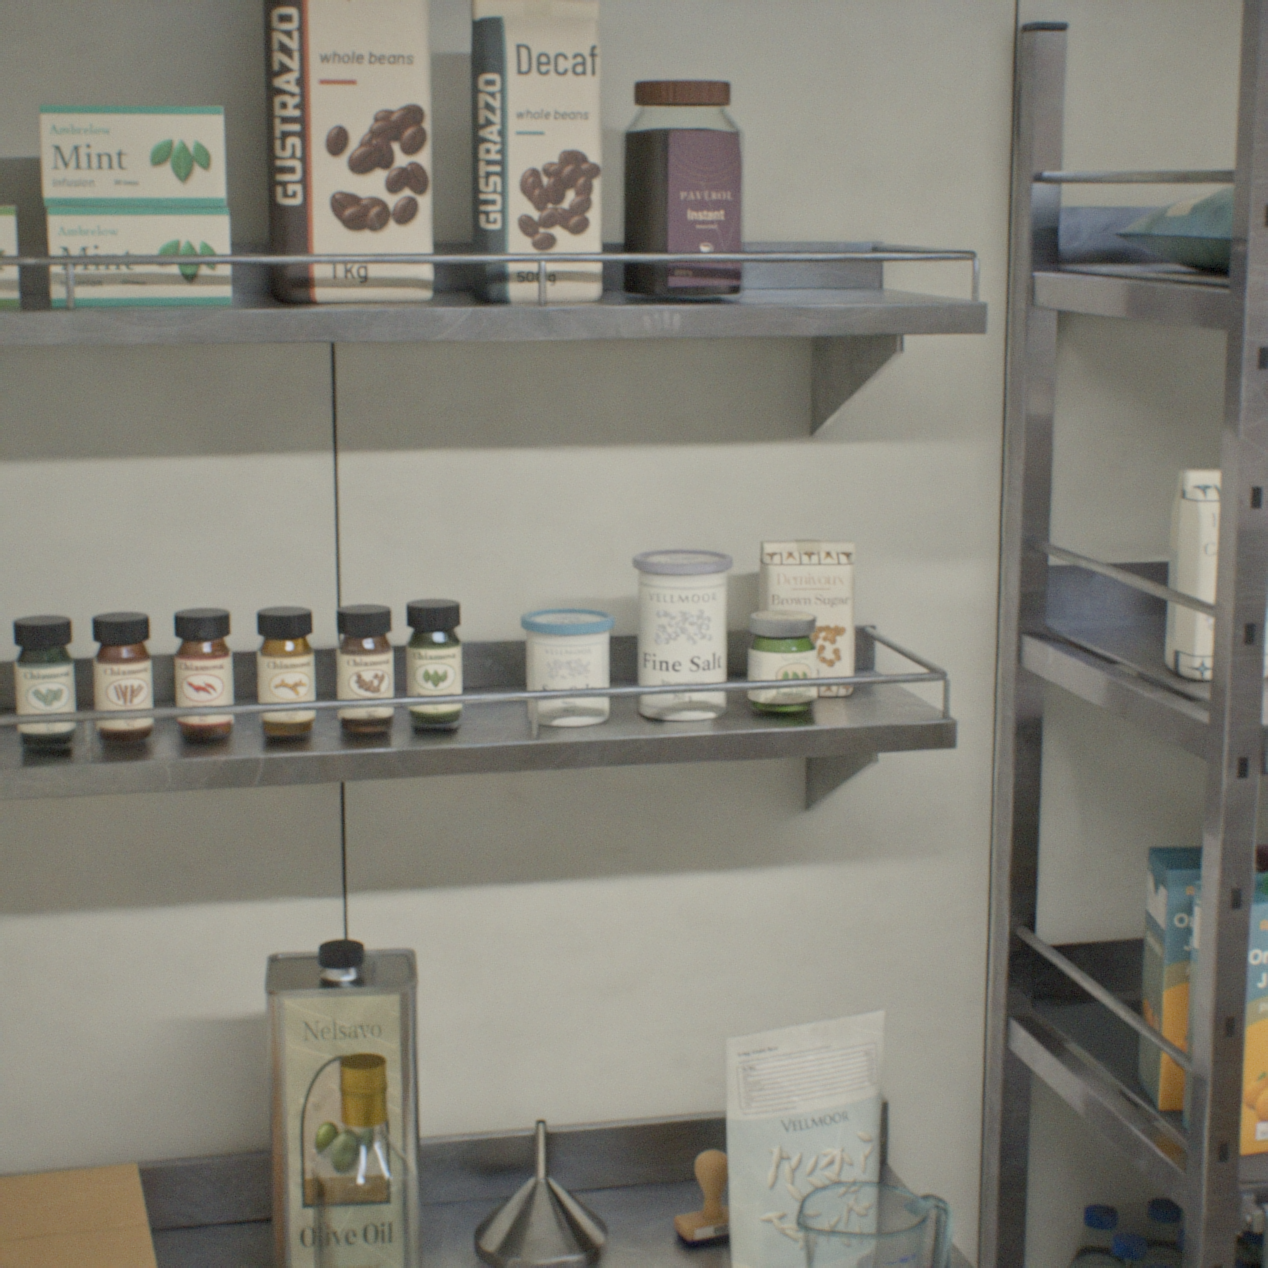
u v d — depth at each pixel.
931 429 2.127
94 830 2.023
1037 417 2.103
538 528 2.062
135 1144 2.081
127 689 1.832
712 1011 2.181
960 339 2.118
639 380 2.059
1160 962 1.951
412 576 2.045
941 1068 2.244
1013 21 2.076
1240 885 1.770
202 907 2.056
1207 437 2.189
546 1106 2.161
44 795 1.788
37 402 1.948
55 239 1.725
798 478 2.107
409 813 2.082
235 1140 2.101
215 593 2.009
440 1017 2.123
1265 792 2.269
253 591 2.016
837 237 2.075
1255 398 1.702
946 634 2.166
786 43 2.034
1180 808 2.251
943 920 2.217
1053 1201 2.297
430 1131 2.140
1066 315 2.136
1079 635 2.094
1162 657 1.997
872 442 2.116
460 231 2.001
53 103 1.909
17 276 1.735
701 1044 2.184
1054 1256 2.309
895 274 2.093
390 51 1.766
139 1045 2.065
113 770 1.796
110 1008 2.054
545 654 1.907
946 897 2.213
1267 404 1.705
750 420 2.087
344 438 2.010
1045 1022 2.218
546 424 2.047
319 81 1.756
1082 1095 2.040
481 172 1.796
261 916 2.069
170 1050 2.072
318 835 2.067
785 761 2.153
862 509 2.126
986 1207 2.282
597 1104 2.172
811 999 2.201
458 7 1.967
